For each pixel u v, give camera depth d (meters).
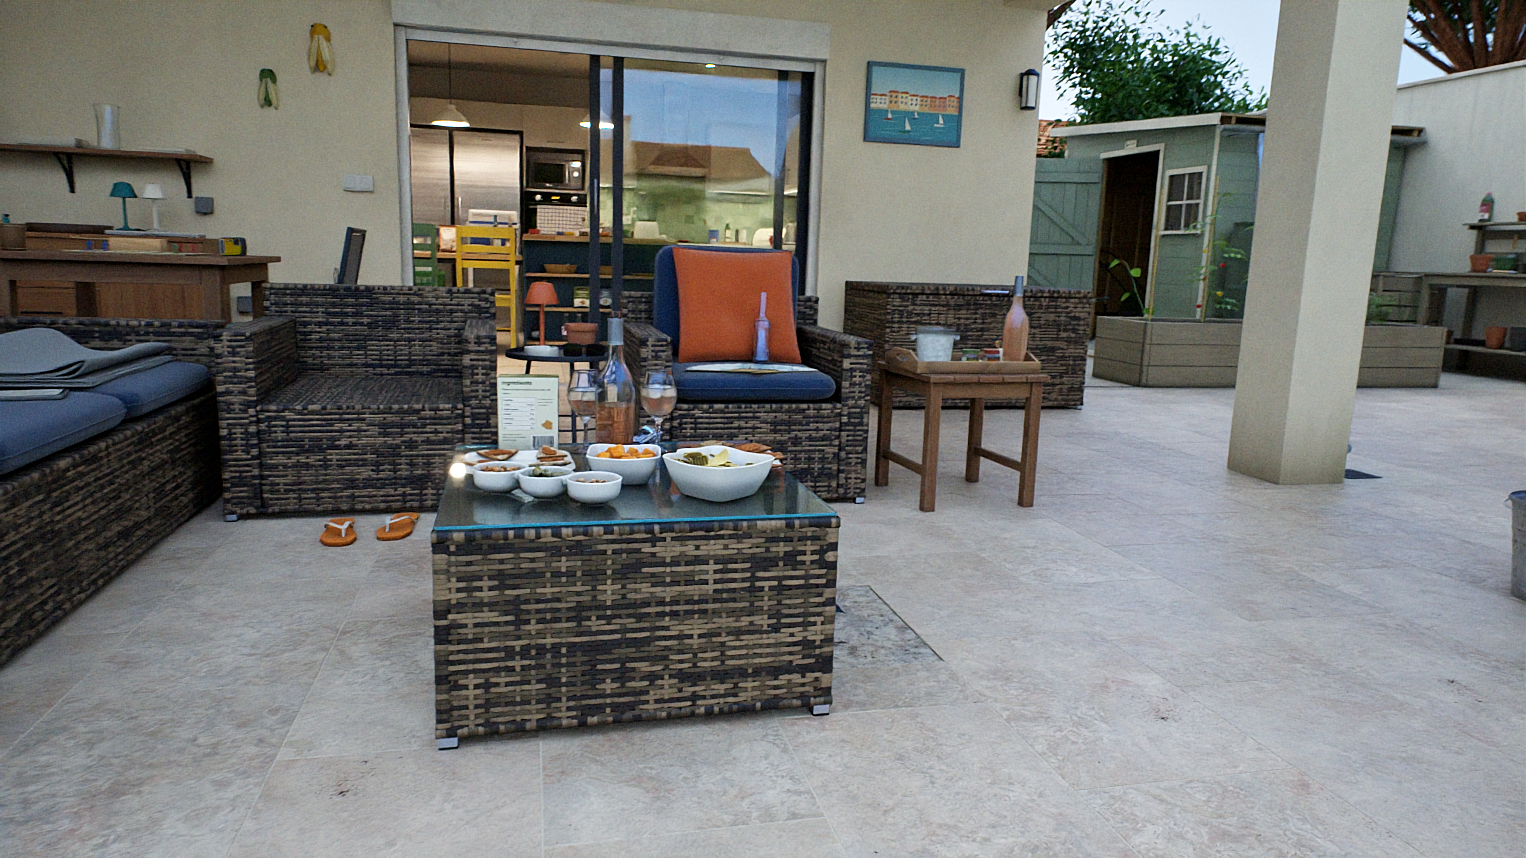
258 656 1.947
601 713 1.663
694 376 3.133
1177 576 2.649
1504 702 1.934
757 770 1.577
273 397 2.985
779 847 1.375
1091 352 9.489
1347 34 3.569
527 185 9.982
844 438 3.260
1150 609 2.385
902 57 5.932
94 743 1.597
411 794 1.477
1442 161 9.186
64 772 1.510
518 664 1.610
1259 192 3.922
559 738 1.659
